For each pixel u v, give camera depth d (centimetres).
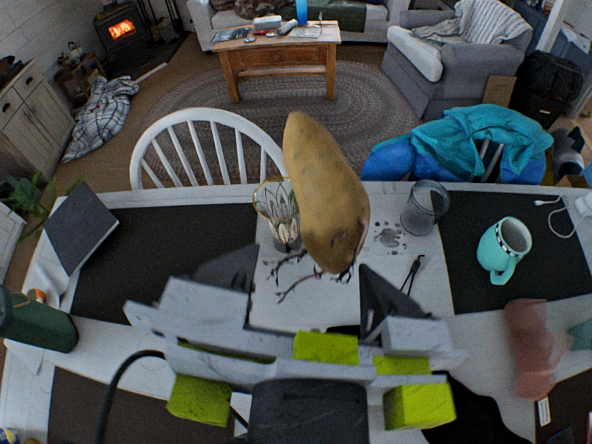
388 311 15.2
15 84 128.6
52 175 186.0
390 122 180.5
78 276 54.3
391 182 62.0
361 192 17.4
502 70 143.9
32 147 157.0
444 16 164.7
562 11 108.9
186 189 65.0
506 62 137.3
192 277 14.1
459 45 133.1
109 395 13.6
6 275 137.4
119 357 44.7
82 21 218.9
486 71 144.6
